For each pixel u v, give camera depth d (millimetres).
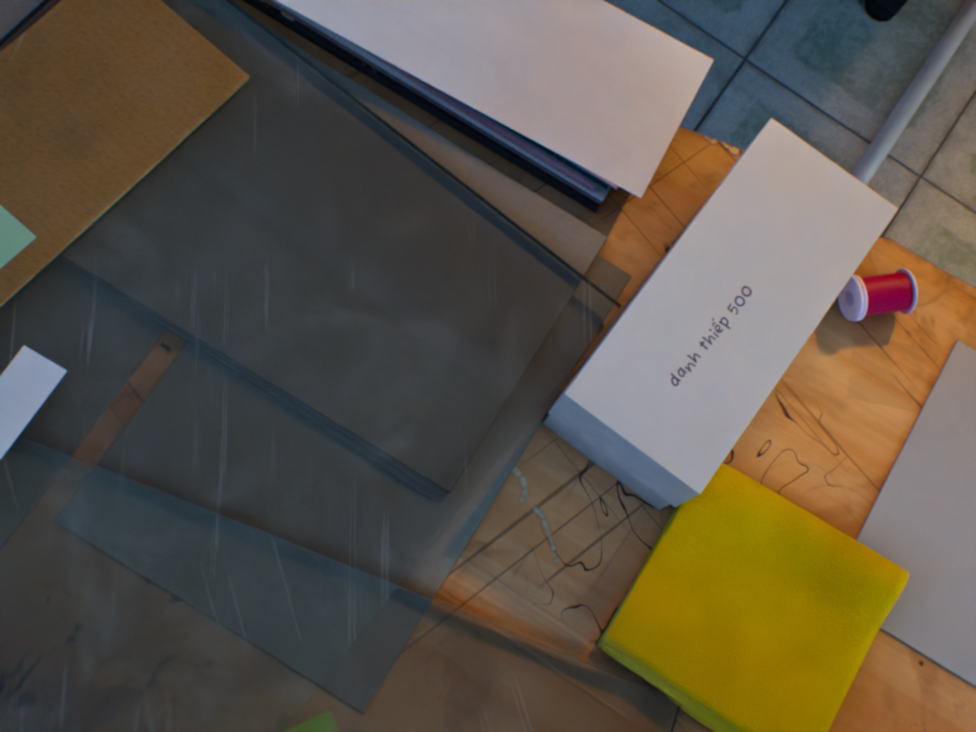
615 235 847
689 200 862
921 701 795
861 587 787
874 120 1773
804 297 763
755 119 1747
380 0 833
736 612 783
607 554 790
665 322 746
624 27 854
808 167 787
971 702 800
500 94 828
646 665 760
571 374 817
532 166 839
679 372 739
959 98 1801
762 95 1758
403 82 836
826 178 786
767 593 789
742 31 1779
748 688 767
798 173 784
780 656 778
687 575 785
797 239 773
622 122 836
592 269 837
